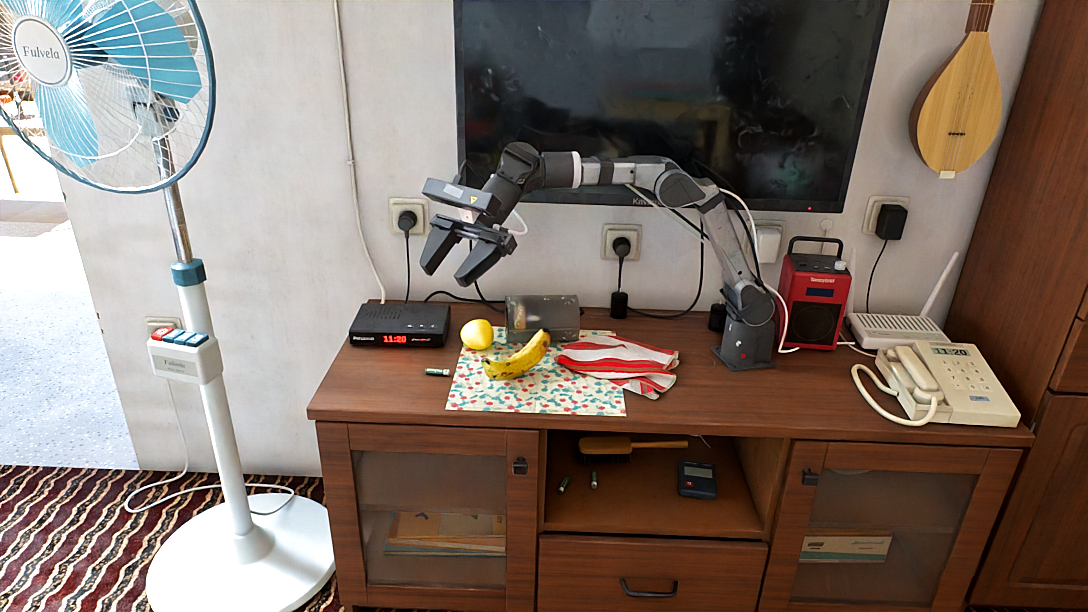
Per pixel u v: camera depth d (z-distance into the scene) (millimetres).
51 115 1083
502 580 1444
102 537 1622
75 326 2488
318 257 1556
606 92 1281
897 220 1432
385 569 1461
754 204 1366
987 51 1239
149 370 1696
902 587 1457
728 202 1282
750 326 1313
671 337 1447
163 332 1277
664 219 1497
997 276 1383
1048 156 1251
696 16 1222
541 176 1142
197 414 1749
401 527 1506
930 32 1324
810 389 1288
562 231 1515
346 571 1356
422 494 1350
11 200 3633
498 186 1106
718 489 1413
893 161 1431
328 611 1460
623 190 1360
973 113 1276
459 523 1521
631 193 1362
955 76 1254
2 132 3172
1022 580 1414
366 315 1417
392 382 1270
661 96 1282
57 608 1448
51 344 2375
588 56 1255
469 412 1195
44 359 2290
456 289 1581
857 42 1233
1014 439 1184
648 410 1215
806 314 1377
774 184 1348
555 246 1530
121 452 1890
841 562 1509
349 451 1230
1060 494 1314
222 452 1420
